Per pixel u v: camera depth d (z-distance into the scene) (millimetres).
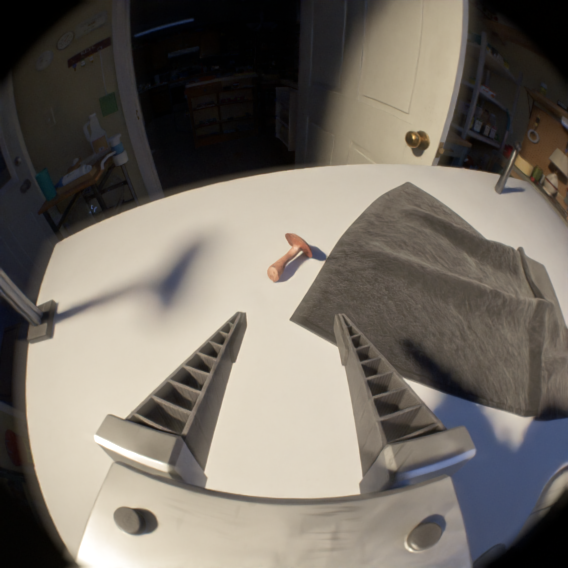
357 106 714
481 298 226
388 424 60
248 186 370
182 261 275
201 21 2476
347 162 947
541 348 171
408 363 201
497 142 1151
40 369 171
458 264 277
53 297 237
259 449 162
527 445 116
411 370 196
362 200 355
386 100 578
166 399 71
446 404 176
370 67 542
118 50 465
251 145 2571
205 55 3463
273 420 177
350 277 259
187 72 3692
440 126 451
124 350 205
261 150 2469
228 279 260
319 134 1045
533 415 128
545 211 501
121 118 806
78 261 278
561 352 173
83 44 300
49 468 96
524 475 88
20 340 993
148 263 274
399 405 73
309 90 930
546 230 401
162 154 2588
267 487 141
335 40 578
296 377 200
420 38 299
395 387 76
